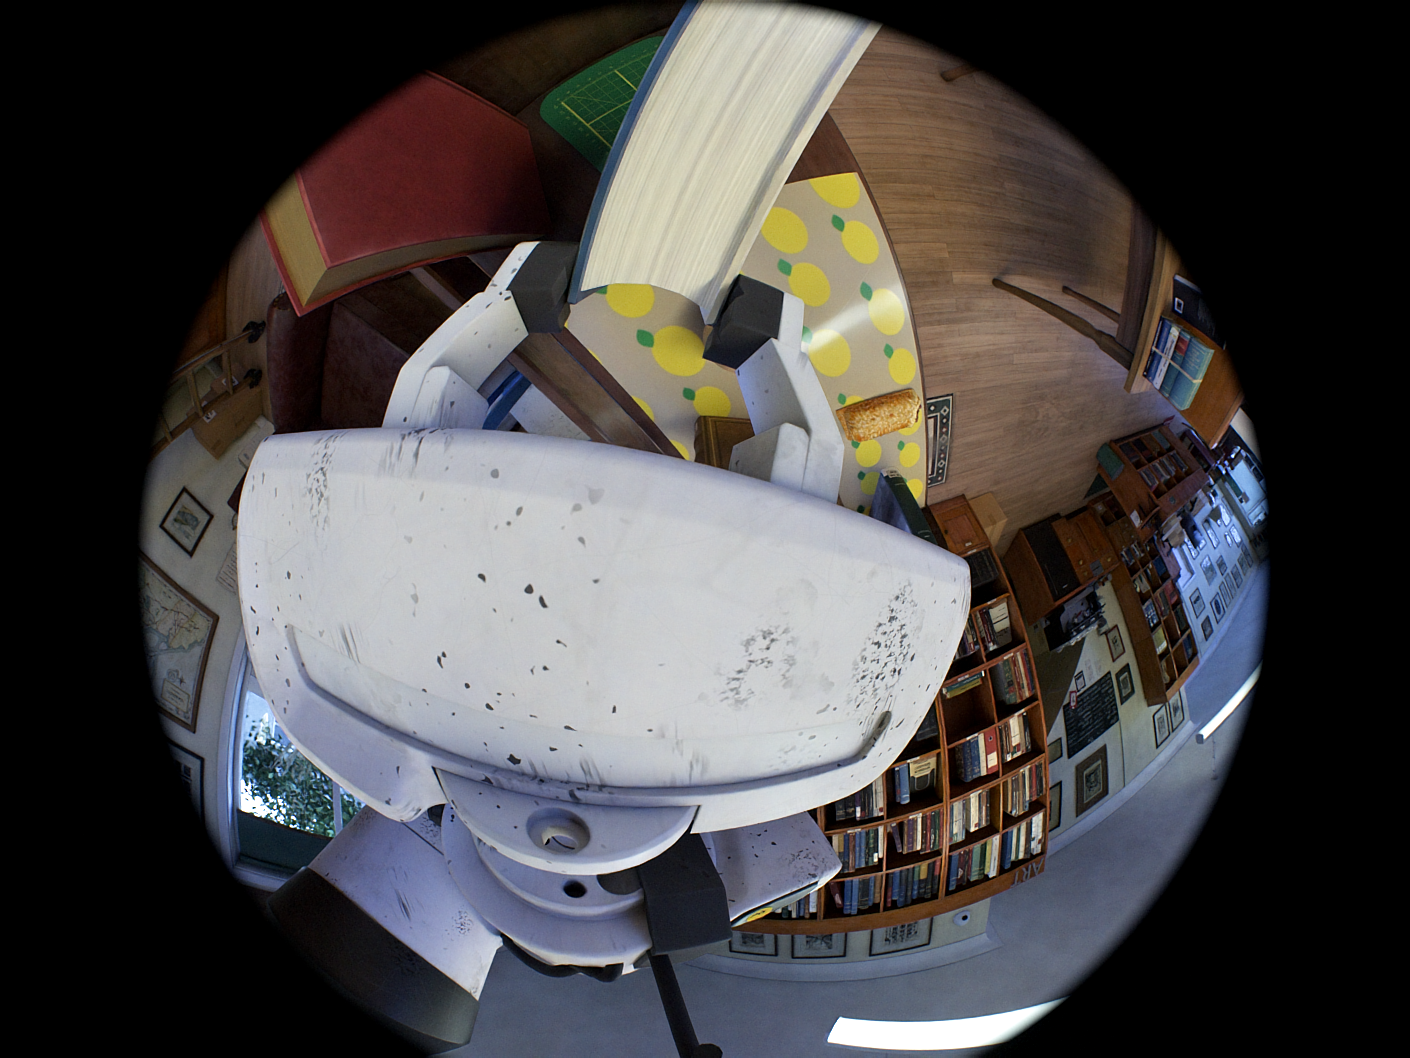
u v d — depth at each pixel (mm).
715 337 52
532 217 86
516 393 485
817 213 116
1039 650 2296
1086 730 797
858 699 52
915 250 452
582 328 216
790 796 53
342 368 273
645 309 209
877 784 1110
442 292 89
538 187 70
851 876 837
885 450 354
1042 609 1602
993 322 569
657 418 319
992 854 458
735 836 73
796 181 89
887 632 51
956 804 794
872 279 165
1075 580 1283
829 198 98
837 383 279
